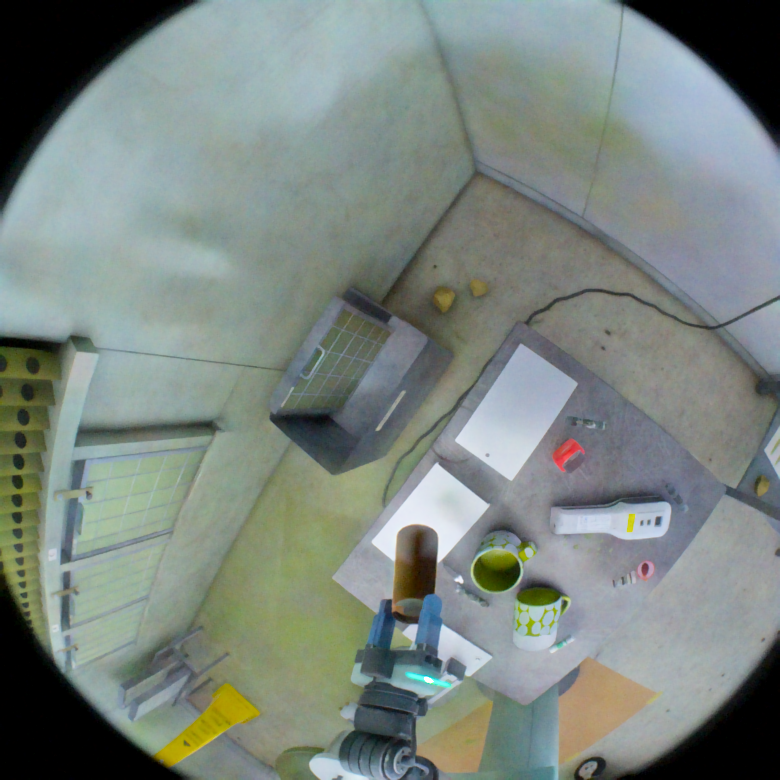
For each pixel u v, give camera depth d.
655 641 1.308
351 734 0.319
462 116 1.188
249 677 1.881
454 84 1.000
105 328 0.628
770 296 0.792
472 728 1.518
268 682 1.842
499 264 1.553
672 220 0.941
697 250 0.963
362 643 1.682
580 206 1.302
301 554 1.767
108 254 0.540
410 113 0.976
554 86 0.748
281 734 1.836
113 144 0.403
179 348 0.865
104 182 0.439
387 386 1.636
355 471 1.698
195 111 0.494
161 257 0.662
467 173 1.528
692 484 0.602
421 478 0.742
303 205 0.925
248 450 1.477
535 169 1.263
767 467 0.985
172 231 0.646
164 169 0.533
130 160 0.456
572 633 0.652
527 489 0.690
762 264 0.723
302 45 0.544
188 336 0.871
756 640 1.107
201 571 1.713
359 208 1.128
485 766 0.807
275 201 0.837
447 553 0.726
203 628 1.970
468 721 1.526
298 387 1.243
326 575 1.731
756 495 0.996
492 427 0.692
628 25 0.389
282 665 1.810
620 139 0.785
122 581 1.037
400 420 1.485
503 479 0.702
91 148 0.370
